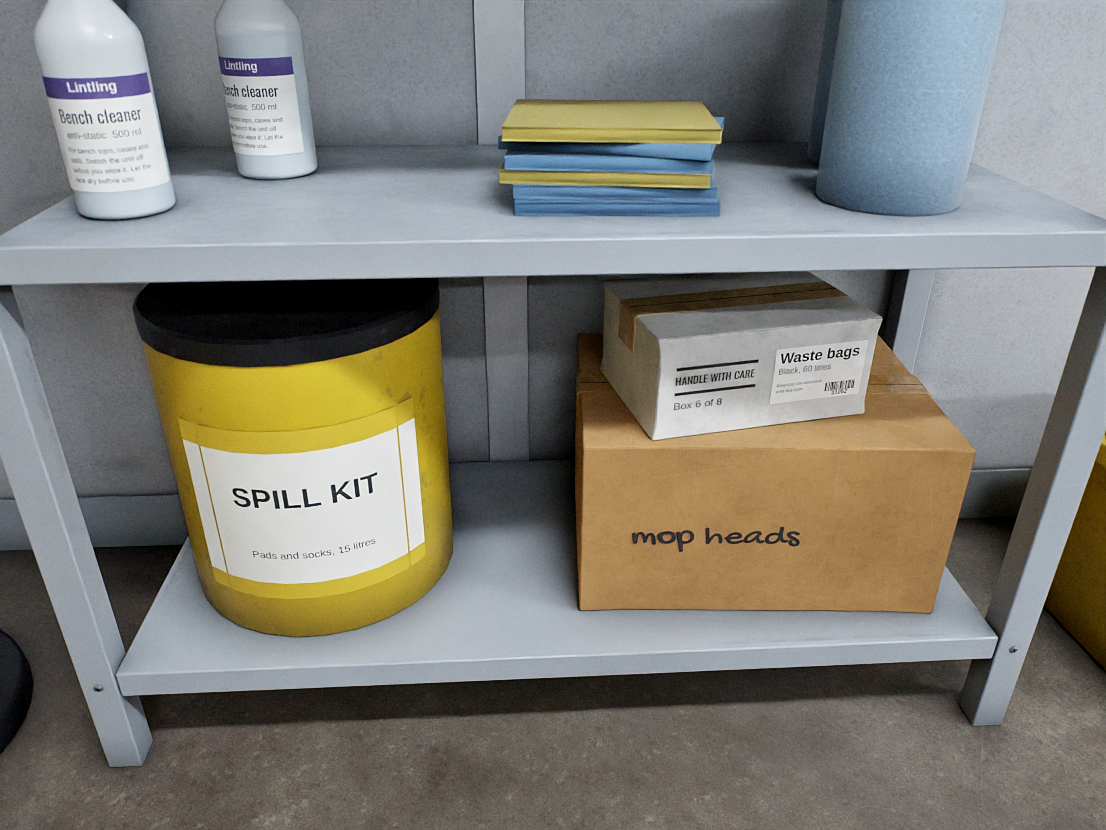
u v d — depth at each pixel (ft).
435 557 2.884
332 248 1.988
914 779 2.706
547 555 3.078
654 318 2.541
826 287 2.783
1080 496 2.457
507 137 2.139
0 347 2.045
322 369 2.297
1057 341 3.585
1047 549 2.543
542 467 3.610
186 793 2.652
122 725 2.649
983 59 2.050
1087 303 2.265
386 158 2.812
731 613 2.808
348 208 2.249
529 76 2.966
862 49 2.089
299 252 1.988
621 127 2.115
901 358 3.430
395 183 2.500
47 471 2.219
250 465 2.399
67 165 2.093
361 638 2.699
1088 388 2.287
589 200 2.186
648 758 2.775
